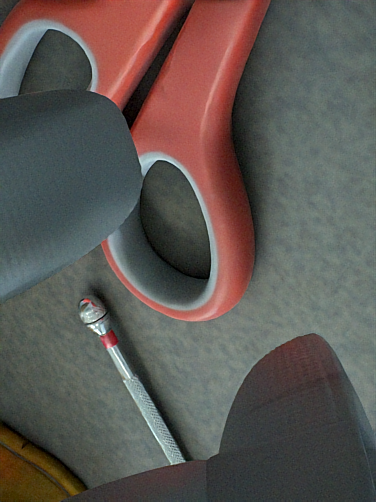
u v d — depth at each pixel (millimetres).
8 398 353
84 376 324
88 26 239
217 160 241
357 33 216
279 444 106
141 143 247
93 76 245
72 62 263
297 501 97
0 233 140
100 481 348
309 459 102
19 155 140
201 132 236
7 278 142
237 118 244
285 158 242
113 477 343
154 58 241
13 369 343
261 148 244
